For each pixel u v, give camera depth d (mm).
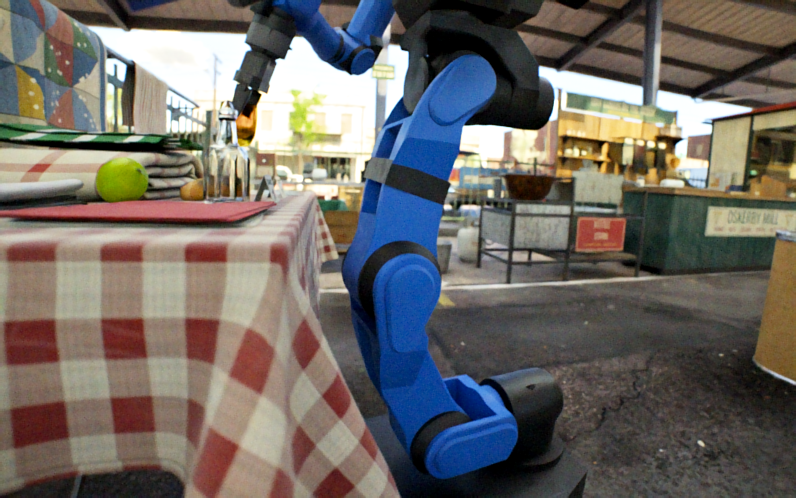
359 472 260
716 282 3156
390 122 684
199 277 204
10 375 181
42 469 191
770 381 1408
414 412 649
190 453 195
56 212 278
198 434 192
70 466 195
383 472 279
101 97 1036
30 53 745
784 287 1423
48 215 250
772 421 1148
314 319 259
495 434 668
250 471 158
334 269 3308
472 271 3423
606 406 1253
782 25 7270
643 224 3241
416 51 601
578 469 738
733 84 9856
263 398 179
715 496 847
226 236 238
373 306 566
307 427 239
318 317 569
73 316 187
